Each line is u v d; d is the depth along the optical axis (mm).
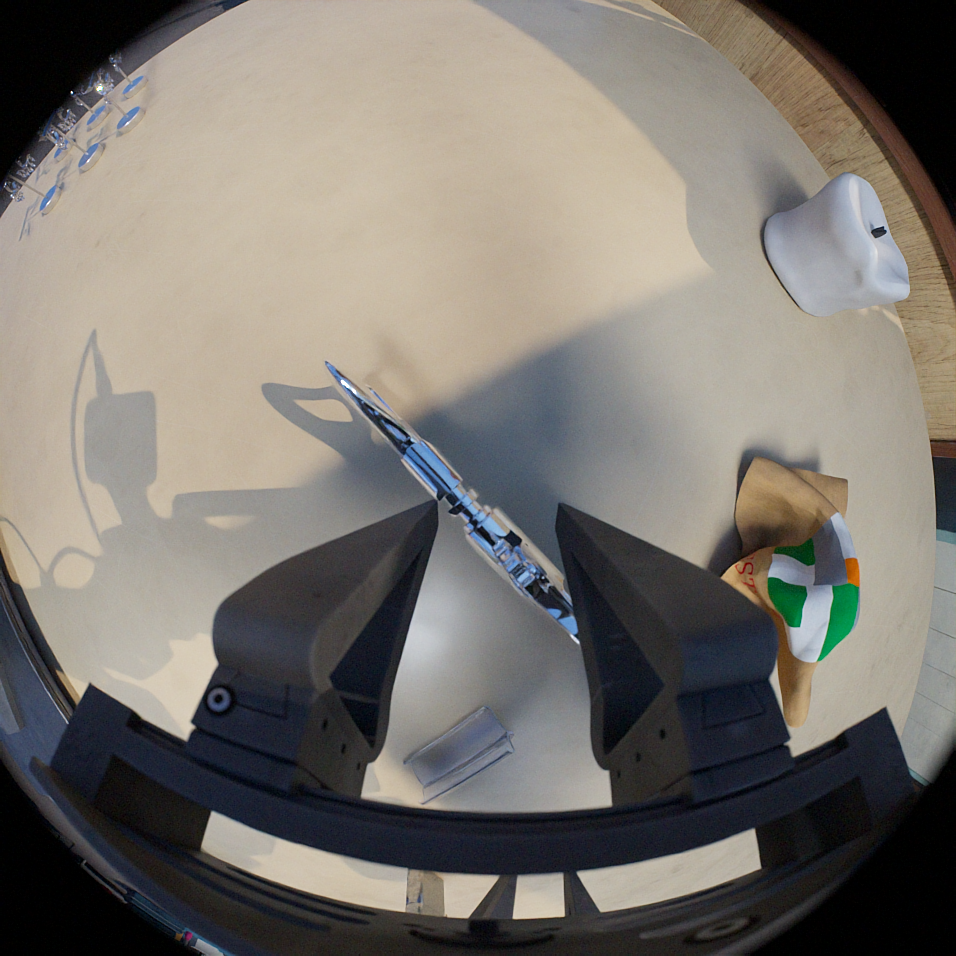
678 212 152
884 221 89
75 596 145
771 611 147
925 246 131
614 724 73
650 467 160
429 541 115
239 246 140
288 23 121
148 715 153
